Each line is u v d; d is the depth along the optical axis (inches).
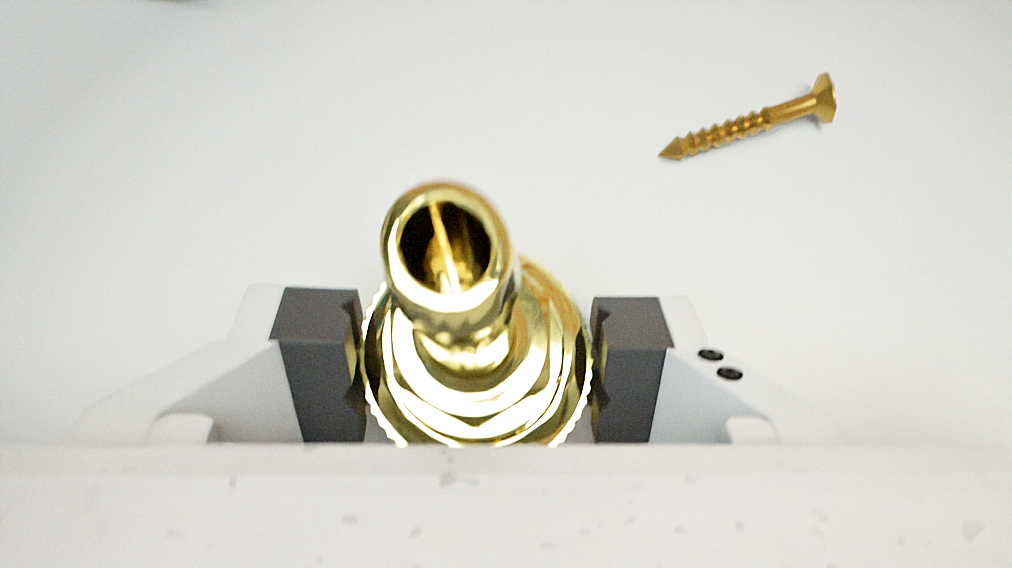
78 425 3.04
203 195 4.71
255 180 4.73
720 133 4.82
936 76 5.09
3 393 4.73
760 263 5.12
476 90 4.80
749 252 5.10
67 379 4.76
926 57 5.06
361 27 4.68
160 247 4.72
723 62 4.93
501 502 2.51
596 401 4.33
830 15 4.96
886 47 5.03
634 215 4.99
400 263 2.10
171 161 4.66
